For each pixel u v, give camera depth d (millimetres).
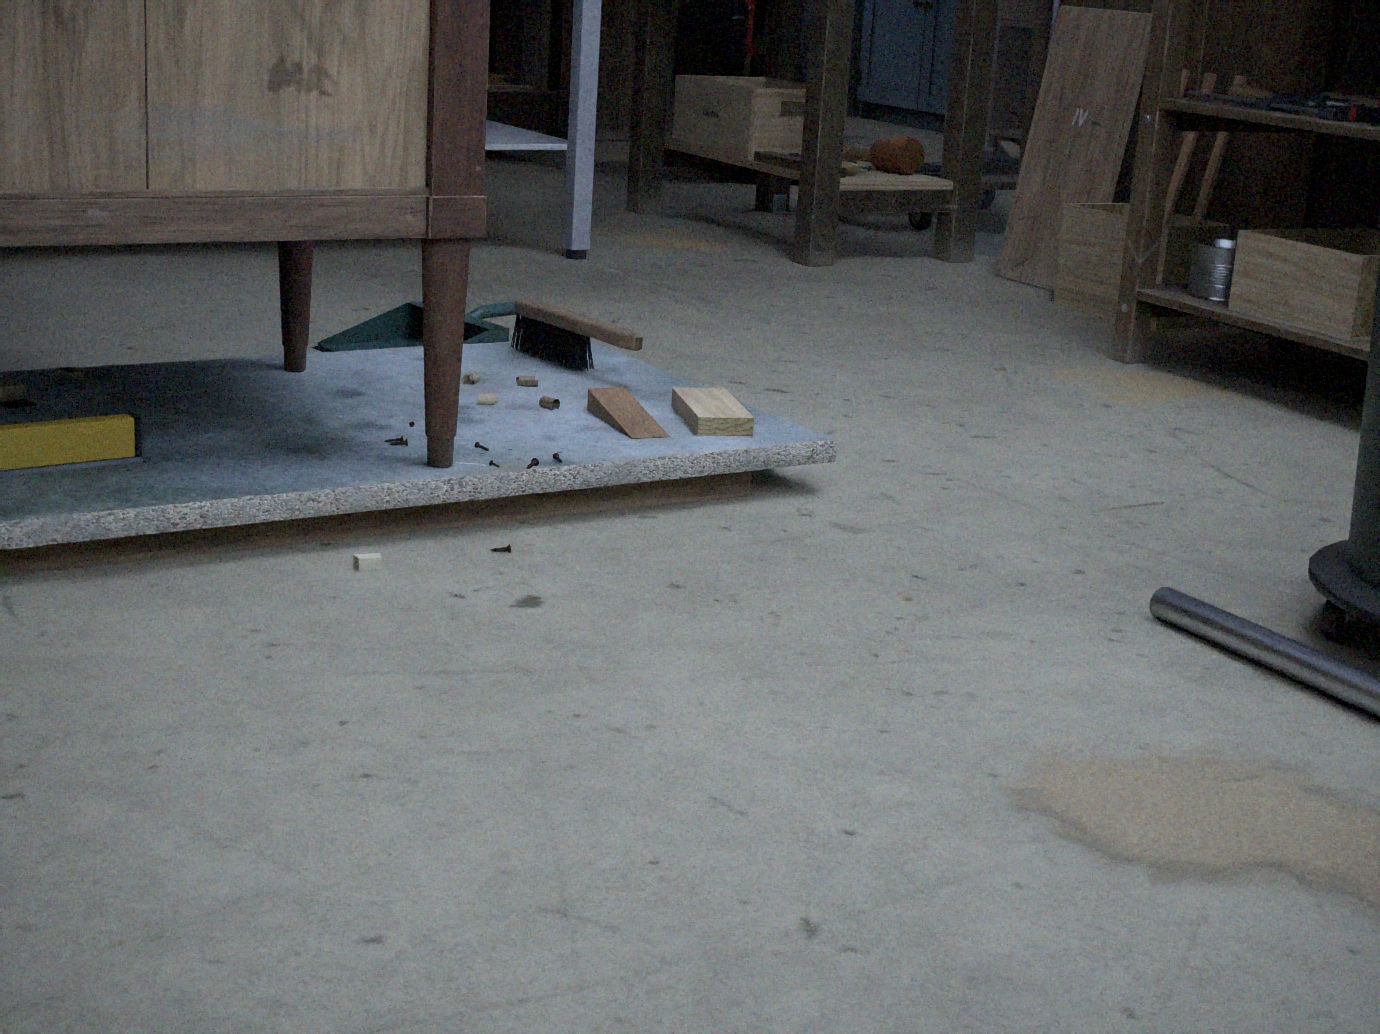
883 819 1518
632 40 6445
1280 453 2784
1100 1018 1248
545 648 1837
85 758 1534
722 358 3182
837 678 1808
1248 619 2049
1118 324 3357
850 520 2316
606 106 6465
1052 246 4058
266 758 1556
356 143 2012
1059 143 4064
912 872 1433
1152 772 1628
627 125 6522
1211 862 1471
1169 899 1415
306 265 2538
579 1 3926
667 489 2330
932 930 1349
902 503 2403
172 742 1575
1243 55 3688
